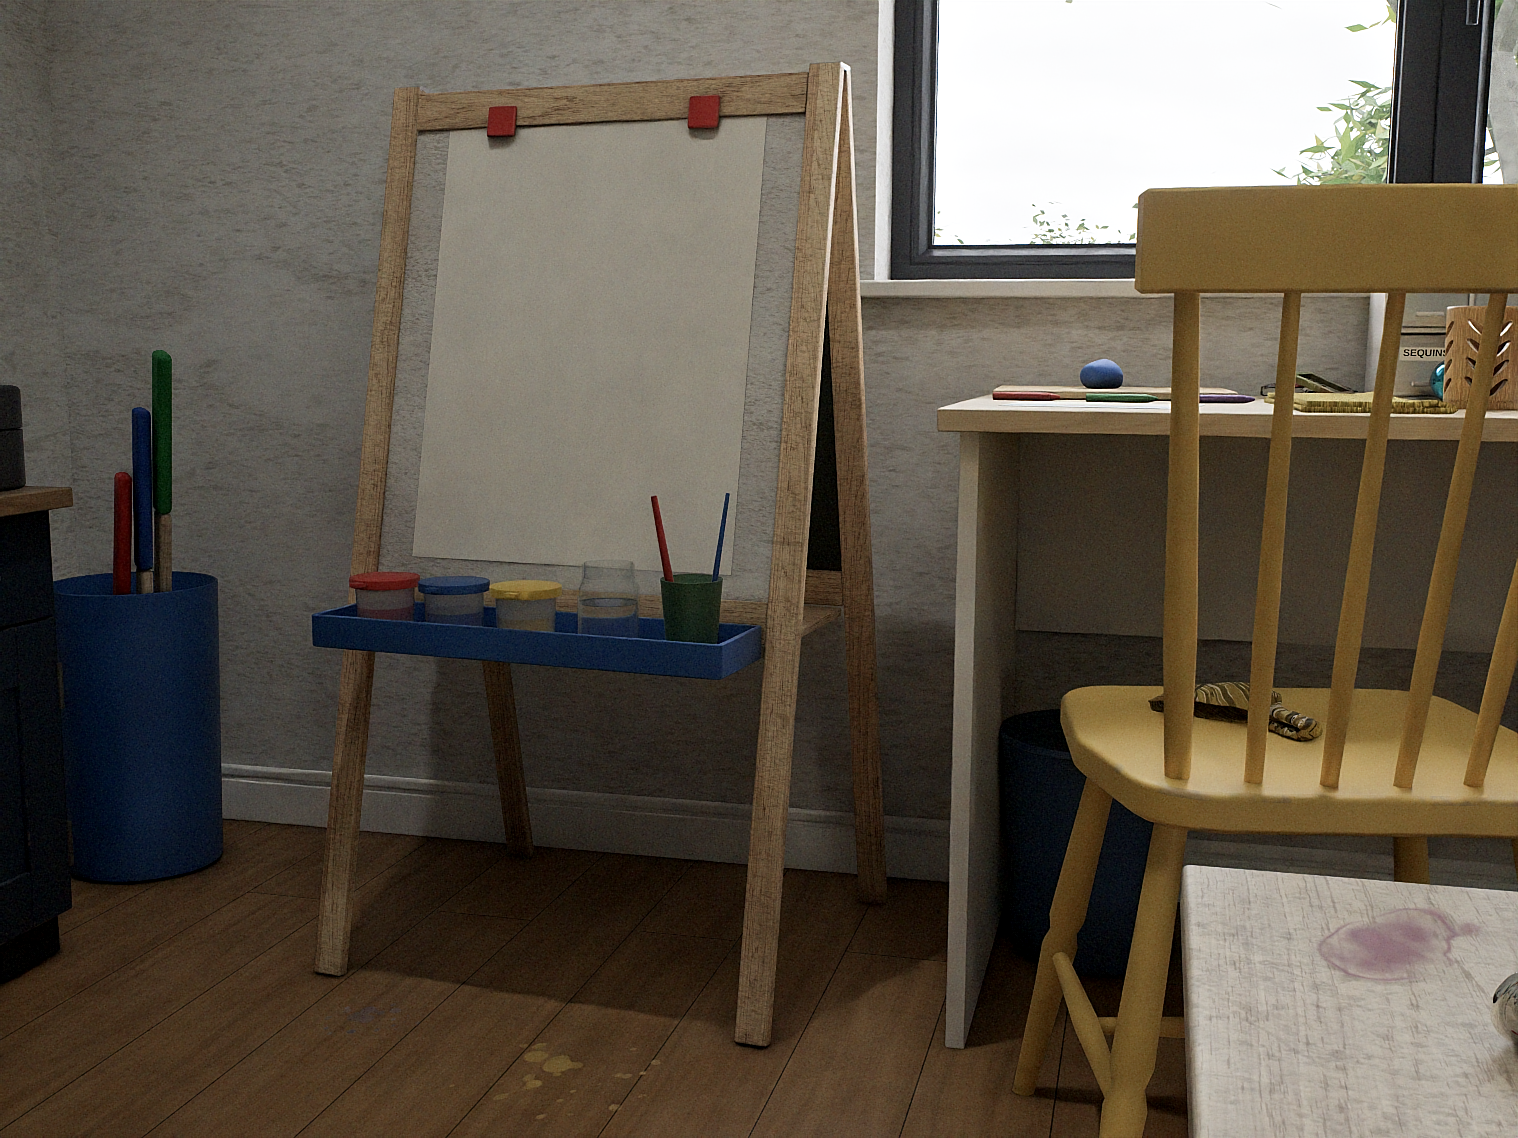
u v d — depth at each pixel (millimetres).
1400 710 1540
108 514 2672
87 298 2624
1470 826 1243
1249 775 1278
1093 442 2207
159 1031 1855
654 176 1949
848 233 1965
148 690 2318
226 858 2478
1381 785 1276
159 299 2592
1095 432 1648
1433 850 2221
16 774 1978
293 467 2575
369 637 1880
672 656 1746
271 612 2622
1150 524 2204
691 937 2159
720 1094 1707
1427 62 2211
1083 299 2234
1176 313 1152
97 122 2575
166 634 2322
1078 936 2024
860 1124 1643
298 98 2483
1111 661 2295
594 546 1938
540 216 1999
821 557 2135
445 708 2568
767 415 1876
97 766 2322
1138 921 1313
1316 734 1411
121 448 2648
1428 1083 553
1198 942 683
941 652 2354
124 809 2333
